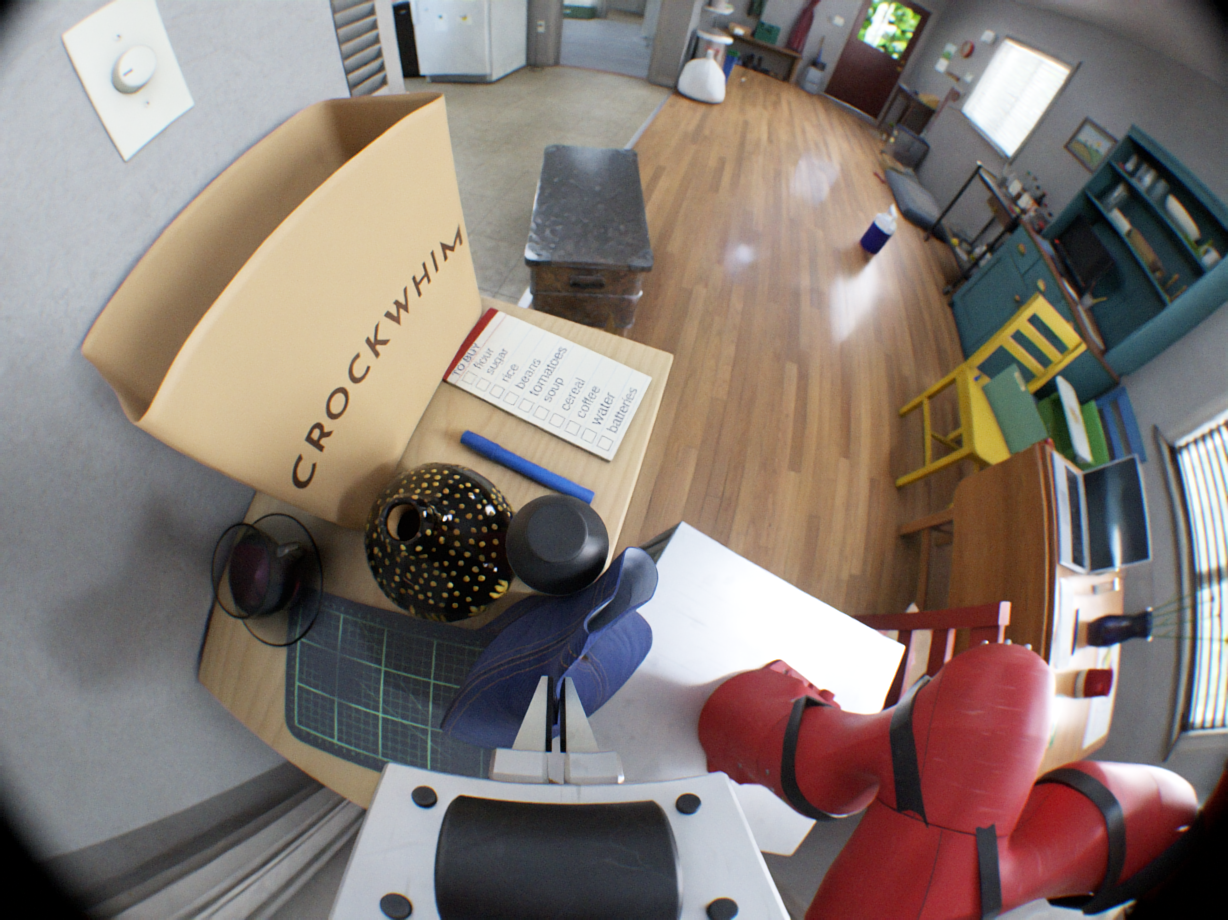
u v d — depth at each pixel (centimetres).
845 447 142.2
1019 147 141.6
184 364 10.9
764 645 44.7
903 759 13.6
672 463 131.8
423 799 5.2
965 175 216.8
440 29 204.2
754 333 160.0
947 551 127.0
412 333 31.4
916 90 286.6
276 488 19.4
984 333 158.0
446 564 23.6
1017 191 147.8
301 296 17.5
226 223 19.1
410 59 245.7
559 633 16.1
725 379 148.3
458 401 40.1
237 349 14.1
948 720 13.0
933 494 138.0
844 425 146.5
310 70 19.9
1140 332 58.4
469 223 171.1
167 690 16.7
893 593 118.1
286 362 18.2
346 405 25.5
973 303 170.7
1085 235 89.6
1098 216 83.8
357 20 34.8
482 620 31.5
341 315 21.8
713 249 180.1
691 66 250.8
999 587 65.1
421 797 5.3
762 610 46.8
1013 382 93.4
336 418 24.7
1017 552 63.3
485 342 42.6
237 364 14.4
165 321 16.4
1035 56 93.9
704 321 159.2
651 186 198.4
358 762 22.6
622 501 37.7
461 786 6.0
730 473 132.4
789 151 252.7
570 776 7.5
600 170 143.8
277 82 17.5
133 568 15.7
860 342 168.0
